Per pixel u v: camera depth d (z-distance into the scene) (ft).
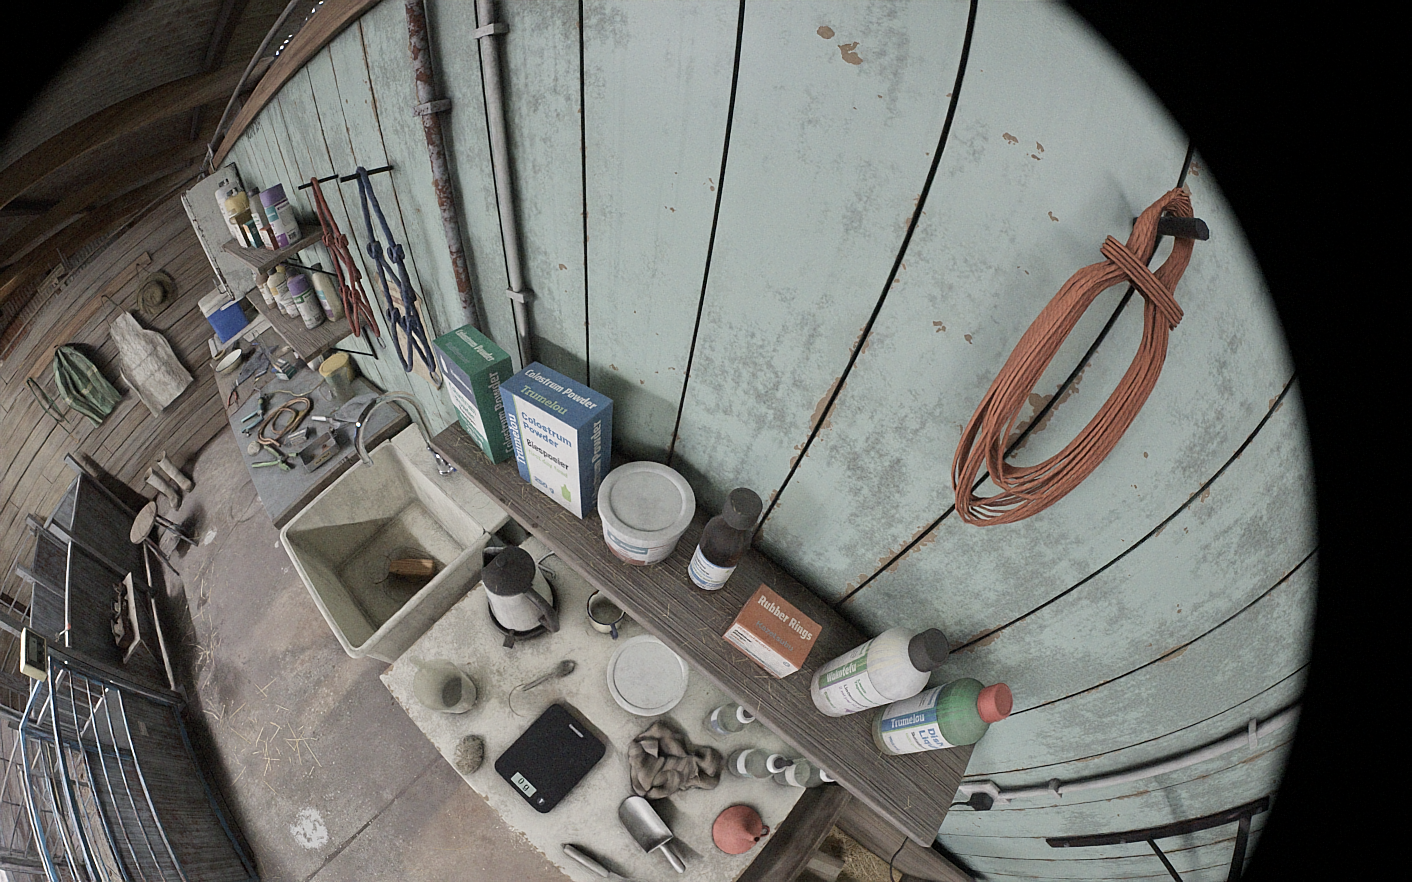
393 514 4.810
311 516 3.825
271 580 6.418
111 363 4.534
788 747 2.854
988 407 0.541
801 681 1.455
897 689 0.965
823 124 0.464
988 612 0.964
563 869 2.459
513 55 0.640
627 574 1.683
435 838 4.571
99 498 5.266
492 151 1.040
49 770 2.894
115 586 4.810
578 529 1.784
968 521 0.672
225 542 6.838
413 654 3.246
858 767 1.273
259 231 2.125
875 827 2.573
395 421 4.296
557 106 0.769
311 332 3.153
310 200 2.168
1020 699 0.980
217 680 5.424
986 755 1.275
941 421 0.784
